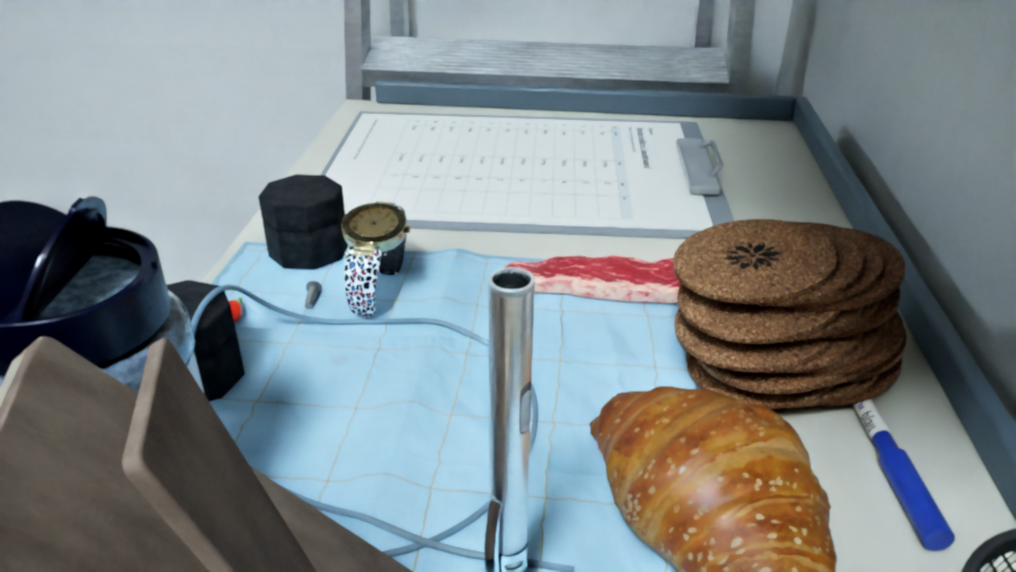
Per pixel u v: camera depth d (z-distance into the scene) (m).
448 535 0.344
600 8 1.034
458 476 0.376
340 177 0.645
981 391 0.398
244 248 0.554
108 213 1.269
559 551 0.340
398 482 0.364
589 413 0.414
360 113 0.770
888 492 0.371
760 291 0.389
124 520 0.205
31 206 0.289
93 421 0.219
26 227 0.283
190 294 0.420
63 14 1.105
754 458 0.318
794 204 0.621
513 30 1.059
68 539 0.187
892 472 0.369
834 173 0.635
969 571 0.215
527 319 0.245
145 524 0.210
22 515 0.181
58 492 0.194
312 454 0.387
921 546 0.345
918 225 0.599
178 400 0.183
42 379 0.213
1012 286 0.467
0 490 0.180
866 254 0.412
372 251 0.464
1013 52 0.481
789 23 1.016
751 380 0.397
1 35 1.130
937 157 0.575
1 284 0.263
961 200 0.535
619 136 0.725
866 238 0.425
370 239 0.466
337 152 0.690
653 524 0.321
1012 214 0.472
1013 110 0.477
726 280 0.402
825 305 0.387
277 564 0.207
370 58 0.963
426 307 0.490
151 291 0.282
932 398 0.428
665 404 0.349
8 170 1.245
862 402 0.410
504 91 0.781
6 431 0.192
